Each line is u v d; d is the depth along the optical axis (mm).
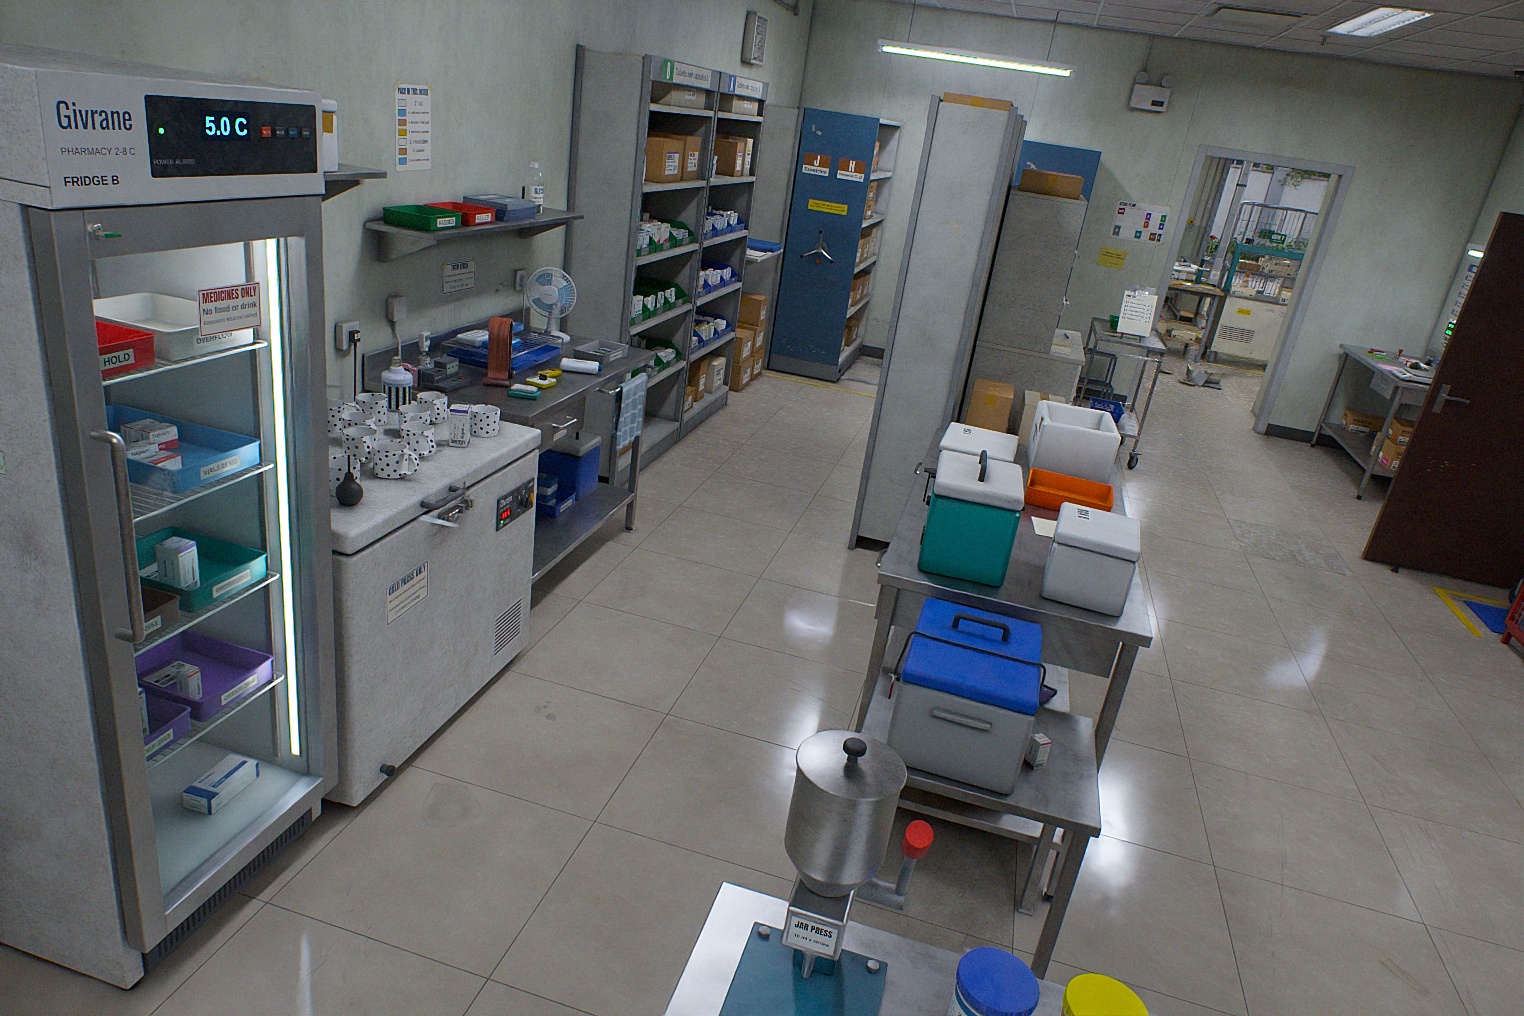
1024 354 5436
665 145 4863
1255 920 2864
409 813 2786
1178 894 2921
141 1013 2116
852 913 2669
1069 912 2788
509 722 3239
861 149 7340
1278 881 3039
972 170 4219
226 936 2325
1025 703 2129
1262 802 3415
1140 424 6770
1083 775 2329
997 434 3806
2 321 1585
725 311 6765
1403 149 7506
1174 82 7746
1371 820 3406
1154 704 3934
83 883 2020
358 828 2705
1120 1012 1276
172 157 1673
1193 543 5707
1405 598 5372
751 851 2837
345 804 2784
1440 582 5680
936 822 3072
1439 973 2769
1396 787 3620
